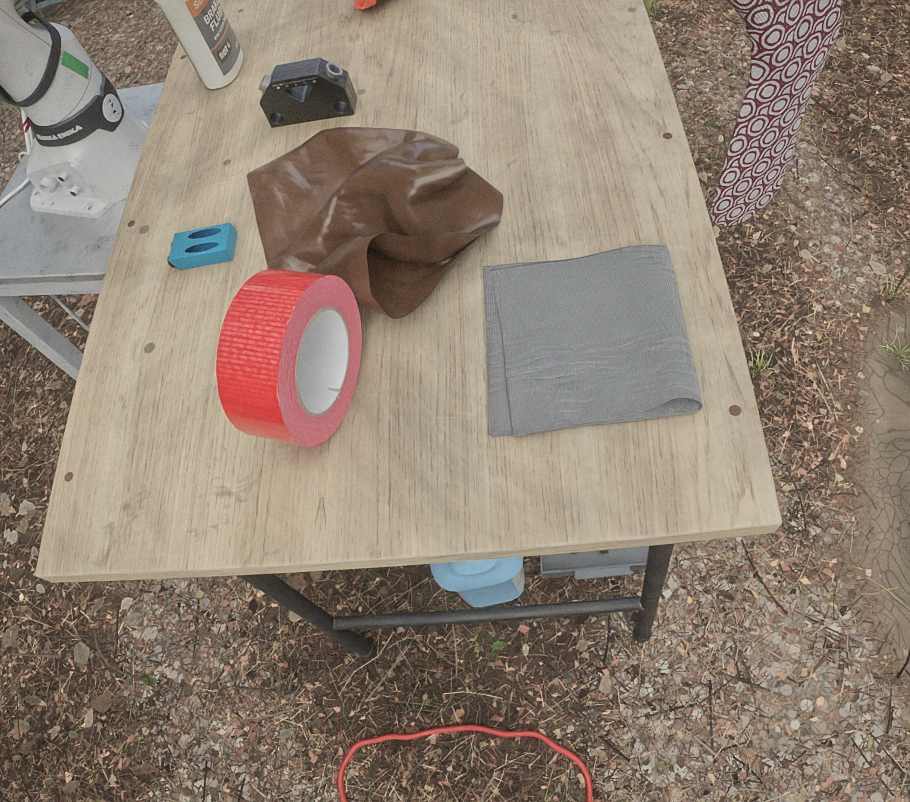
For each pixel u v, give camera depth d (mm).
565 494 518
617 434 531
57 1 2759
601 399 537
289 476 564
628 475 515
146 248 713
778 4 508
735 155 663
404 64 770
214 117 792
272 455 576
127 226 735
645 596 981
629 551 1303
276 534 544
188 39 748
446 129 708
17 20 707
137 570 552
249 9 891
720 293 568
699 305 567
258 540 545
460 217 632
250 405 487
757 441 508
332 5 856
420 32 793
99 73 853
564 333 571
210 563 543
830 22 549
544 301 586
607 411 533
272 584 907
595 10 760
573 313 578
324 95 721
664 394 516
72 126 837
